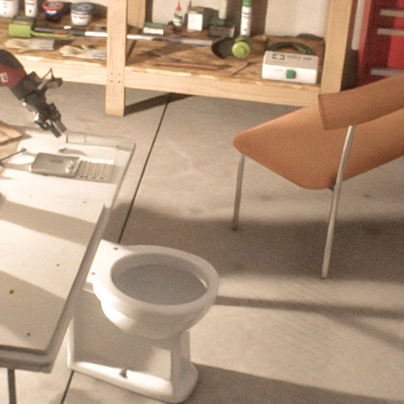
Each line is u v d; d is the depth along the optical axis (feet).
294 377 11.605
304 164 12.661
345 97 11.675
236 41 16.733
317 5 17.420
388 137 13.376
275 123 13.513
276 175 15.444
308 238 14.043
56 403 11.005
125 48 16.134
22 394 11.089
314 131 13.339
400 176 15.654
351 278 13.307
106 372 11.298
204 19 17.794
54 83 11.283
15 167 11.135
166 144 16.049
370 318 12.614
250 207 14.628
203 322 12.348
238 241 13.875
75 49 16.656
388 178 15.578
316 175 12.519
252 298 12.814
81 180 10.989
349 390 11.474
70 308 9.114
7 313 8.912
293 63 16.187
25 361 8.500
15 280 9.324
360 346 12.143
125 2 15.734
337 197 12.599
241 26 17.510
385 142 13.278
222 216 14.381
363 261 13.654
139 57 16.626
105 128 16.375
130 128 16.426
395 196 15.138
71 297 9.250
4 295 9.125
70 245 9.852
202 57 16.779
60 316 8.949
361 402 11.317
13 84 11.336
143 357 11.102
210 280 10.730
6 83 11.352
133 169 15.332
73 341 11.293
